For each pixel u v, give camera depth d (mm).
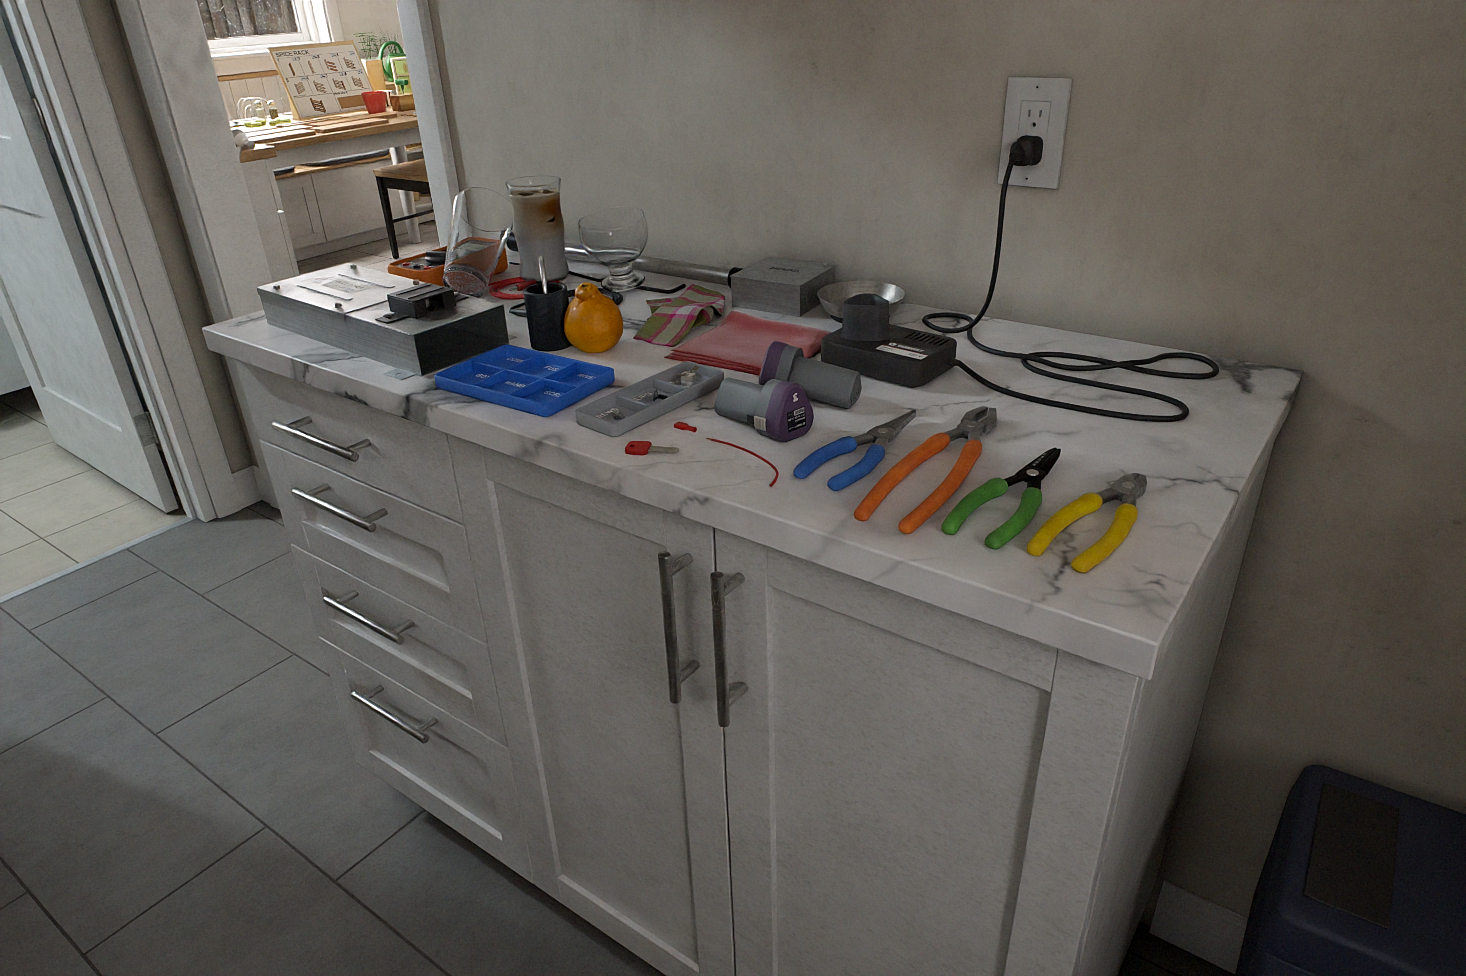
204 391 2525
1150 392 956
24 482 2893
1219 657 1195
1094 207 1064
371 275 1272
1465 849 950
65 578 2408
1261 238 979
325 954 1447
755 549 841
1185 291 1043
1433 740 1081
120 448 2697
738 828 1037
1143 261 1056
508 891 1536
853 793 912
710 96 1303
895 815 888
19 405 3441
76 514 2703
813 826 970
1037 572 693
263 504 2716
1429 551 1005
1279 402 937
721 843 1069
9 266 2700
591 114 1441
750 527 798
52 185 2250
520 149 1561
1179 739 1072
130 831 1673
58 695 2006
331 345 1182
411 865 1588
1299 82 907
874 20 1125
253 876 1579
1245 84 933
